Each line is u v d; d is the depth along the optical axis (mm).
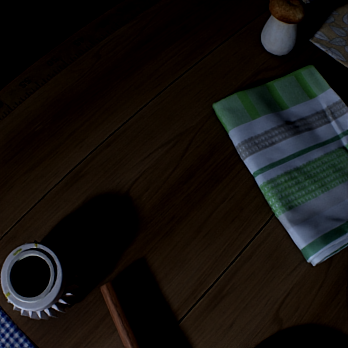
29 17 1676
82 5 1709
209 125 447
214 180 421
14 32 1636
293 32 448
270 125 428
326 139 434
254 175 414
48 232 391
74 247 386
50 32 1635
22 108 446
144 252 388
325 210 400
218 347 357
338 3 549
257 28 512
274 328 366
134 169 422
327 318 371
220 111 438
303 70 460
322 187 406
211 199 413
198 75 474
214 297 375
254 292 378
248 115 433
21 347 345
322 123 440
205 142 438
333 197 405
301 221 391
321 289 382
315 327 367
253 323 367
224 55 489
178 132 441
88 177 416
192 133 441
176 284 378
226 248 394
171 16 513
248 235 400
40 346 348
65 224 395
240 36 504
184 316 383
